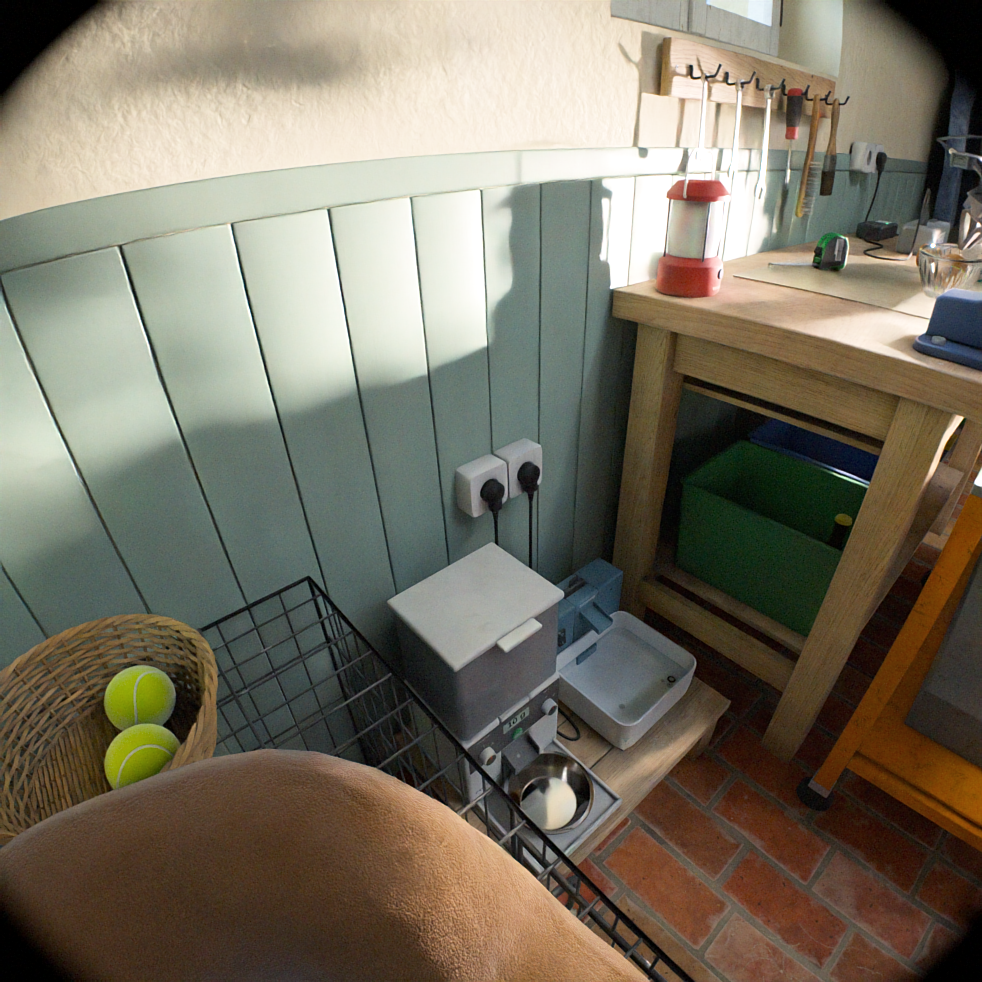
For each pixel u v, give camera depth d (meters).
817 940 0.840
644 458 1.112
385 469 0.809
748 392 0.909
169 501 0.621
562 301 0.904
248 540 0.709
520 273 0.822
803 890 0.915
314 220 0.597
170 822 0.262
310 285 0.626
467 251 0.745
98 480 0.559
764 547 1.088
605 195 0.867
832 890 0.907
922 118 1.706
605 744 1.025
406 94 0.607
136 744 0.435
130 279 0.506
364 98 0.579
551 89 0.725
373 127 0.600
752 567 1.131
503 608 0.796
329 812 0.272
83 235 0.460
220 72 0.478
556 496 1.122
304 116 0.548
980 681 0.889
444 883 0.266
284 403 0.665
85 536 0.571
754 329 0.800
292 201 0.572
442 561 0.976
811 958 0.817
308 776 0.287
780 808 1.050
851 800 1.048
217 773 0.285
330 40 0.527
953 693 0.876
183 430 0.599
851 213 1.539
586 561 1.315
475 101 0.666
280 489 0.710
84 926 0.222
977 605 1.040
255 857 0.253
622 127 0.837
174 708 0.545
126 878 0.239
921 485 0.728
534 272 0.839
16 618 0.550
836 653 0.938
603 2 0.713
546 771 0.962
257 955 0.255
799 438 1.501
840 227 1.521
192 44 0.451
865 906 0.874
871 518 0.804
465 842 0.293
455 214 0.709
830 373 0.740
